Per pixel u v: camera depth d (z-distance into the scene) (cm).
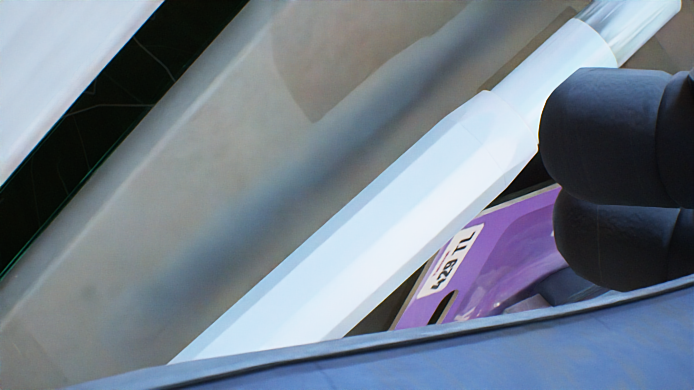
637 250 14.0
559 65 21.5
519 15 23.9
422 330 5.8
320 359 5.5
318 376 5.3
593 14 21.8
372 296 21.0
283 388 5.2
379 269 20.8
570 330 5.7
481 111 21.3
